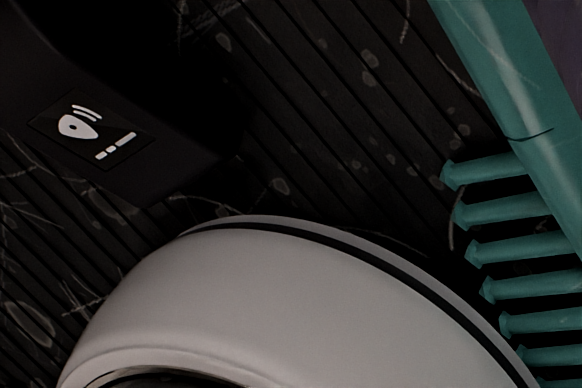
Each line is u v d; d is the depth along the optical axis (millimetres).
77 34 217
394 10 218
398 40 223
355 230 255
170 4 236
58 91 223
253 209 262
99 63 219
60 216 286
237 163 255
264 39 233
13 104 227
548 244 227
